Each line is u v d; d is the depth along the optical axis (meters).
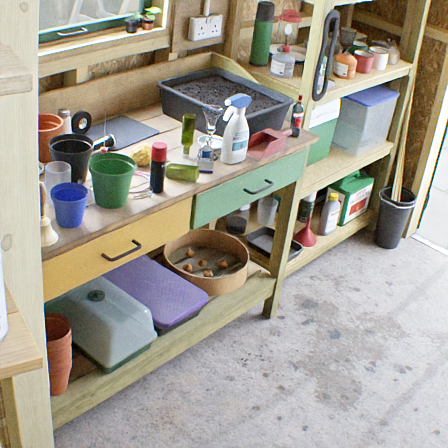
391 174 3.563
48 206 1.839
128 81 2.364
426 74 3.219
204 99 2.351
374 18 3.221
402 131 3.278
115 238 1.863
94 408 2.346
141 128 2.309
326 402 2.502
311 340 2.793
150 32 2.363
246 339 2.755
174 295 2.460
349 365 2.687
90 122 2.228
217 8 2.545
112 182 1.804
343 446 2.324
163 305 2.405
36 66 0.855
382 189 3.364
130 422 2.314
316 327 2.867
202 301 2.454
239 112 2.093
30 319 1.060
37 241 0.998
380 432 2.395
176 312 2.381
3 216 0.926
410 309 3.042
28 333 0.744
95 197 1.861
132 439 2.251
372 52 2.877
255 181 2.276
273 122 2.374
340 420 2.430
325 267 3.249
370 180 3.366
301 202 3.296
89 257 1.815
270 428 2.365
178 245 2.834
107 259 1.835
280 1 2.961
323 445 2.320
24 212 0.954
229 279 2.602
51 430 1.231
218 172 2.113
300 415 2.433
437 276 3.291
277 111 2.354
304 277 3.161
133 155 2.064
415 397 2.564
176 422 2.341
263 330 2.814
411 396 2.567
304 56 2.870
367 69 2.819
